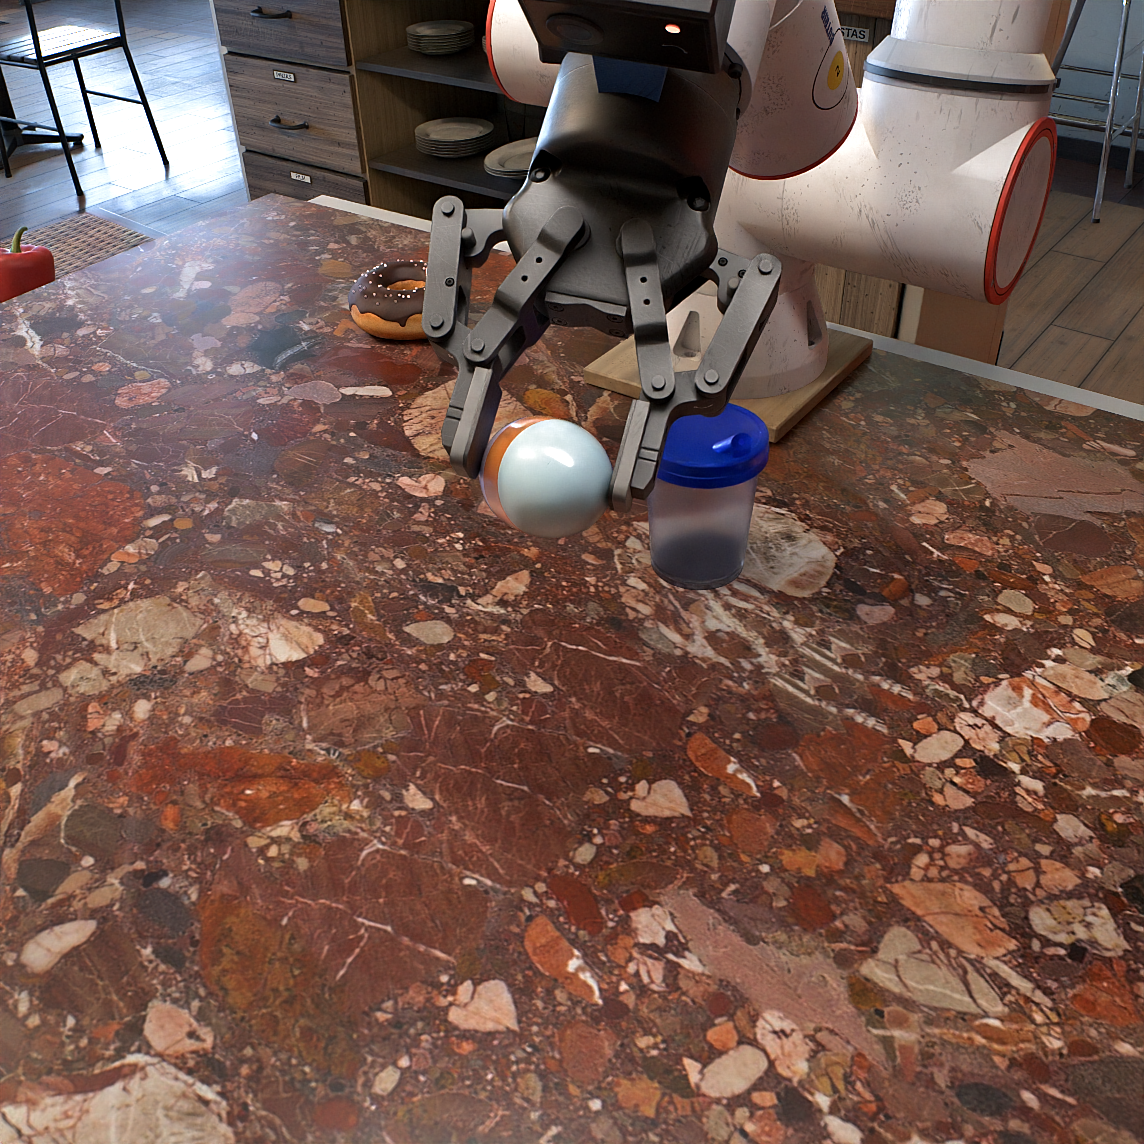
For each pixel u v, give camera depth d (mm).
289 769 566
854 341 892
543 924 489
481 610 661
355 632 649
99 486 782
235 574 696
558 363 906
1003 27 631
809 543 704
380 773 562
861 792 543
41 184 4006
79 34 3922
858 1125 414
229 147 4262
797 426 817
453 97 2950
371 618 658
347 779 559
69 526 744
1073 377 2625
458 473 420
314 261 1093
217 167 4071
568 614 656
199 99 4849
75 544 727
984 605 651
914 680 603
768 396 825
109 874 516
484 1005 459
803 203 717
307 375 903
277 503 757
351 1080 434
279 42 2741
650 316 404
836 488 751
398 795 550
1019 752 559
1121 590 658
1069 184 3679
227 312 1005
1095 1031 439
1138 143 3722
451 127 2856
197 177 3988
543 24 370
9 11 6762
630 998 459
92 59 5575
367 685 613
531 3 356
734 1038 444
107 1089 433
